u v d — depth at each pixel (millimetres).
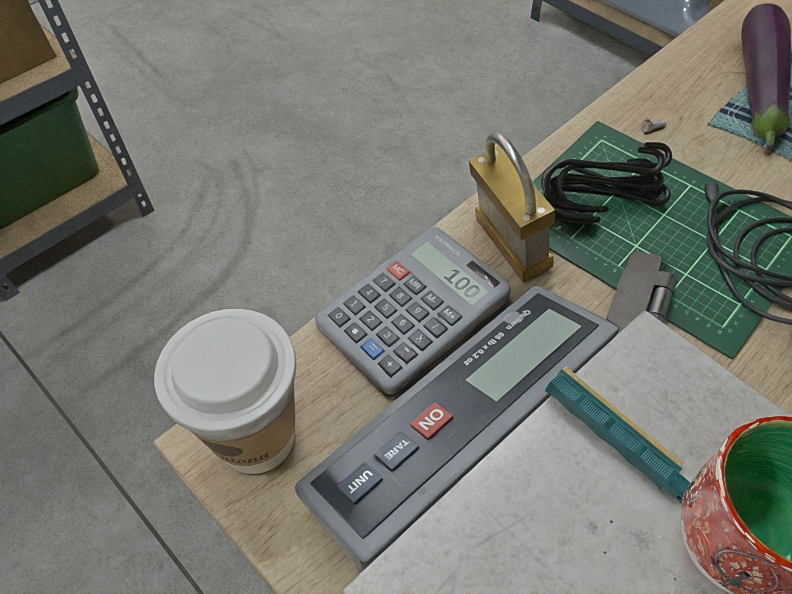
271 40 2328
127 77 2228
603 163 648
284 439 502
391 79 2204
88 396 1583
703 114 752
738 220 663
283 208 1899
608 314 597
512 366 527
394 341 578
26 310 1721
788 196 683
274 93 2174
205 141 2055
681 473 463
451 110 2116
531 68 2222
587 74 2199
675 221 664
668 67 798
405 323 586
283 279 1762
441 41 2310
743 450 414
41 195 1727
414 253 628
